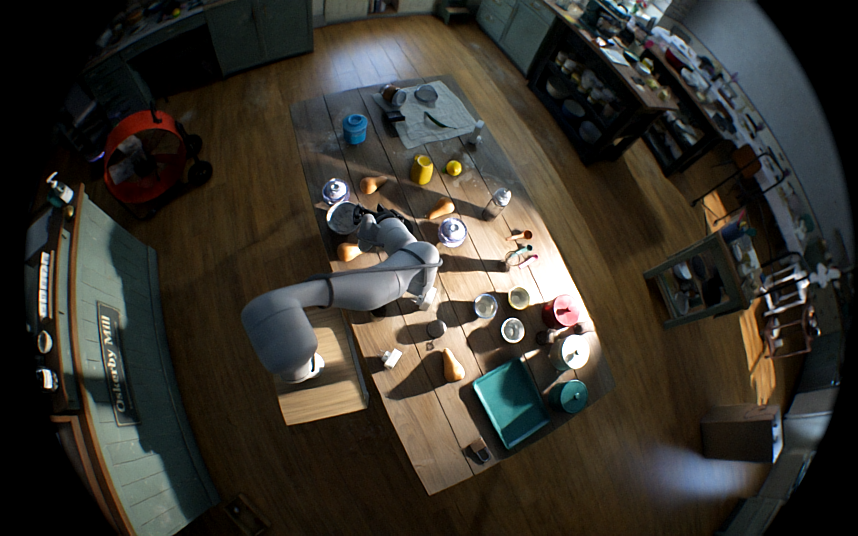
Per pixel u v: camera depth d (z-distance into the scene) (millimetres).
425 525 1555
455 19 3190
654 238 2636
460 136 1466
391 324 1133
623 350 2191
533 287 1289
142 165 1388
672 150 3071
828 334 2713
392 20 2956
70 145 1643
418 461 996
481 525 1608
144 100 1823
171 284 1673
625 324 2265
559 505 1727
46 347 496
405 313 1155
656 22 3953
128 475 711
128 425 871
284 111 2263
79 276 816
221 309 1720
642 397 2103
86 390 677
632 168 2885
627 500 1802
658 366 2217
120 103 1633
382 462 1651
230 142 2081
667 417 2090
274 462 1507
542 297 1286
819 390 2073
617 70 1880
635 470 1896
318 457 1582
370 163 1321
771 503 1443
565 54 2375
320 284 469
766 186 2814
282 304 401
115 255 1179
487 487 1706
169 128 1413
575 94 2421
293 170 2111
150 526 652
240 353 1670
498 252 1306
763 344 2697
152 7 1322
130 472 734
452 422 1064
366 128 1307
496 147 1488
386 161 1339
